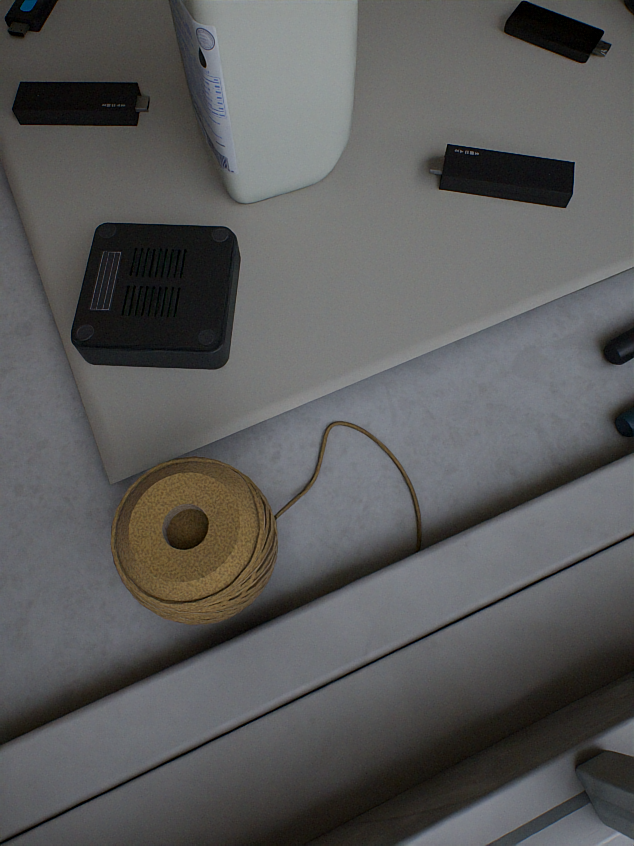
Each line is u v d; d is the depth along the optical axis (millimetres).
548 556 319
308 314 400
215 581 274
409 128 464
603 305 414
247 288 408
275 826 273
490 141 459
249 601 305
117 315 367
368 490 364
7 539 354
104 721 290
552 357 399
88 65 494
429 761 282
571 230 425
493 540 322
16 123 469
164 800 277
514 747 259
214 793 278
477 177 426
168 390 379
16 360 401
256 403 375
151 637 333
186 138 462
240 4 304
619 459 342
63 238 426
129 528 281
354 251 420
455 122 466
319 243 422
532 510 328
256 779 280
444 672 297
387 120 468
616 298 416
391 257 417
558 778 217
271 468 370
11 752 285
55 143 461
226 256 384
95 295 373
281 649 302
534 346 402
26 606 340
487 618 307
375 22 512
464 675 297
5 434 380
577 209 433
